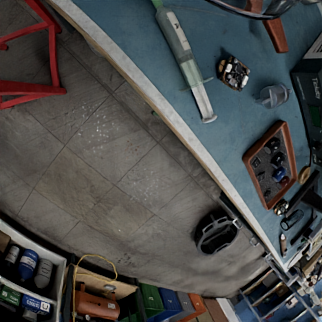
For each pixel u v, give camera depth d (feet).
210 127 0.613
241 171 0.748
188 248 4.931
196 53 0.492
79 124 2.735
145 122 3.071
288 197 1.008
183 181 3.830
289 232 1.306
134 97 2.838
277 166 0.731
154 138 3.248
